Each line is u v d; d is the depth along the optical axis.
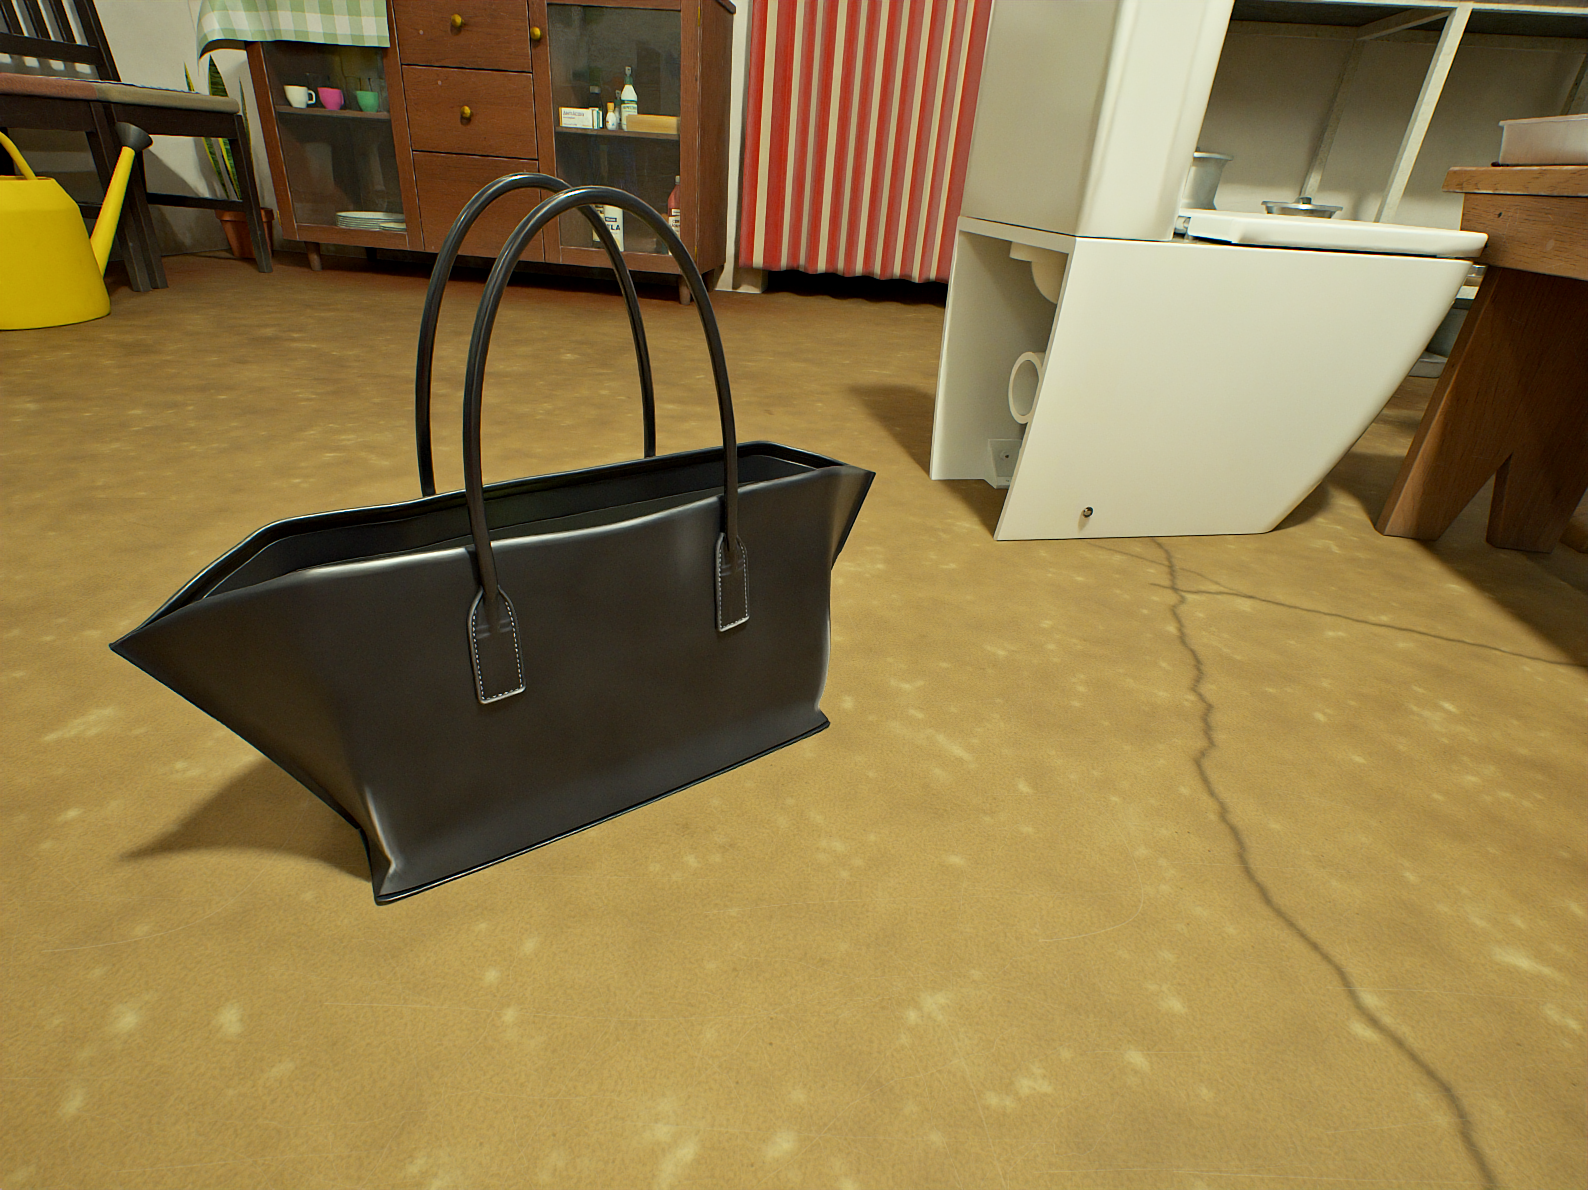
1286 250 0.892
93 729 0.609
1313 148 2.429
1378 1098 0.422
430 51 2.255
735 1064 0.415
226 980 0.438
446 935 0.472
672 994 0.448
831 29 2.387
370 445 1.201
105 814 0.536
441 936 0.471
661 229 0.436
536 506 0.570
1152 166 0.819
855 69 2.466
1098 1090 0.416
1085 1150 0.390
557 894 0.503
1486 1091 0.429
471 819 0.508
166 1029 0.412
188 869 0.501
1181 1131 0.400
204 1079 0.392
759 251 2.702
